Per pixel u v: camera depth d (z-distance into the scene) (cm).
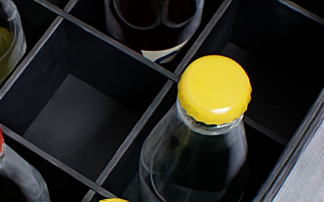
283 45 48.4
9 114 46.9
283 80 50.9
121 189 47.9
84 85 51.9
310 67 48.5
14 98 46.2
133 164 46.8
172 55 46.8
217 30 46.4
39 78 47.8
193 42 47.3
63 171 42.8
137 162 47.5
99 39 45.2
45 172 45.1
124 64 46.0
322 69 47.9
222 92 32.9
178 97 33.7
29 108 49.3
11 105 46.4
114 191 46.4
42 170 45.2
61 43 47.7
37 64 46.3
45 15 47.0
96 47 46.4
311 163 49.5
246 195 48.6
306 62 48.4
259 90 50.8
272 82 50.9
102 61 47.5
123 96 49.9
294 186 49.2
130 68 45.9
